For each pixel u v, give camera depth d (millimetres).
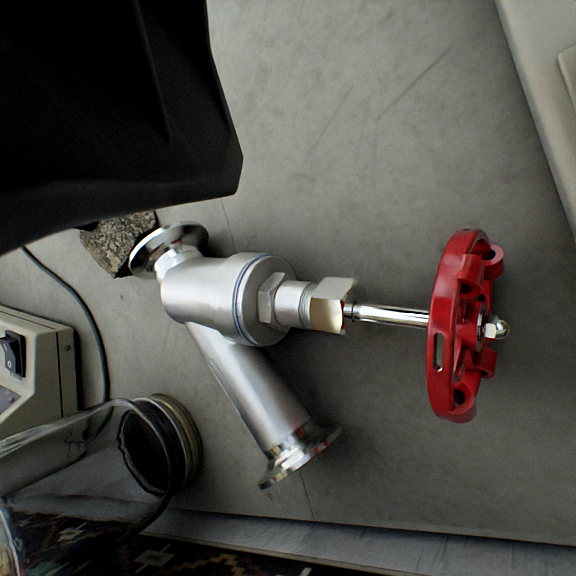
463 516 176
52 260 359
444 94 161
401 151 173
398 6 167
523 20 118
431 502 183
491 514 169
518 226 151
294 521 241
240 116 220
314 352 211
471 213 160
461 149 160
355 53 180
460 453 173
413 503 188
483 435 167
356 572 181
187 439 262
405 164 173
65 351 334
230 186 85
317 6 188
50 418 330
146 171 55
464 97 157
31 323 344
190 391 271
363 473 202
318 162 197
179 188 60
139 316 294
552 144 119
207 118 73
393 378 187
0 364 350
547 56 116
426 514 185
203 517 282
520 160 149
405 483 190
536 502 159
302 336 214
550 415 153
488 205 156
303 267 208
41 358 318
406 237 176
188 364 269
